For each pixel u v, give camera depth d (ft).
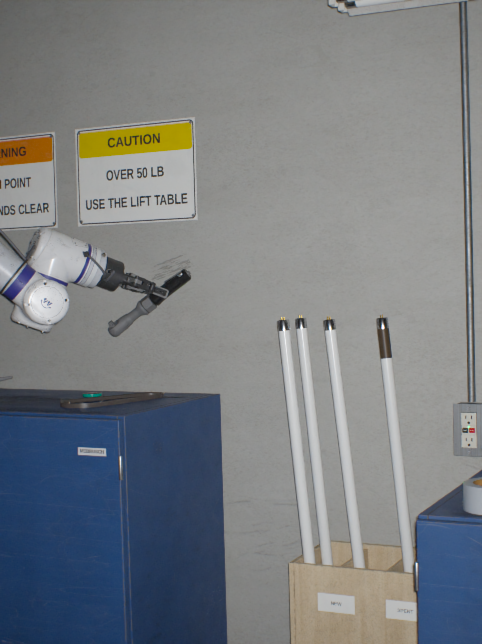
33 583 7.724
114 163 9.155
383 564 8.227
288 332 7.922
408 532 7.859
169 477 7.941
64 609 7.617
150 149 8.997
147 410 7.677
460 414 7.812
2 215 9.690
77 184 9.326
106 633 7.472
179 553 8.066
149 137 8.995
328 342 7.940
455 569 6.136
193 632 8.250
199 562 8.346
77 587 7.559
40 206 9.506
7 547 7.809
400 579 7.448
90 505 7.476
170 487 7.953
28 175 9.546
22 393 9.119
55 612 7.652
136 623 7.510
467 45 7.745
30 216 9.557
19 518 7.749
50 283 7.823
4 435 7.770
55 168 9.418
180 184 8.890
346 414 7.956
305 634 7.780
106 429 7.389
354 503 7.925
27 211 9.569
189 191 8.857
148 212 9.034
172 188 8.924
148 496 7.672
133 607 7.477
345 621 7.640
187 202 8.870
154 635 7.728
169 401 8.213
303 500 7.912
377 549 8.242
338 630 7.667
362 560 7.927
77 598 7.564
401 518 7.863
